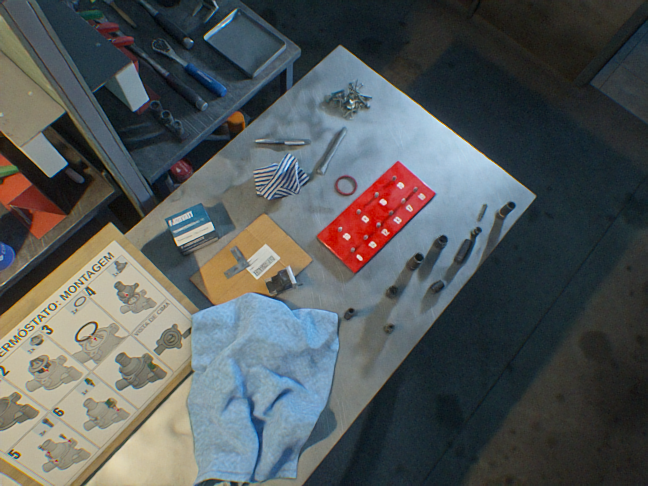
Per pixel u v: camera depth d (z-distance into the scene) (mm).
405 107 1348
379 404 1914
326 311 1137
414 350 1991
